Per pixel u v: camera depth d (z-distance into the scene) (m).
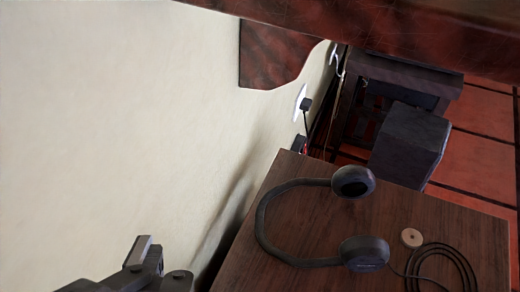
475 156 1.727
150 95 0.392
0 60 0.227
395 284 0.664
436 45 0.265
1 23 0.221
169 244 0.564
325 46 1.395
